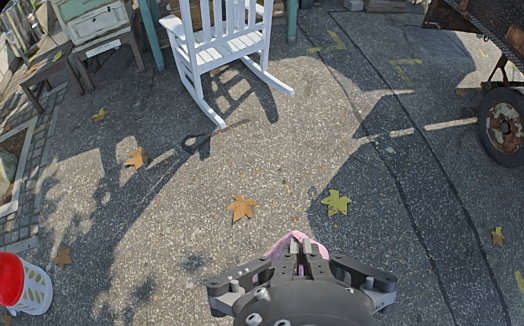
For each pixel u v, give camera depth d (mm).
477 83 2200
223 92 1976
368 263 1443
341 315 112
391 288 178
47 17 2607
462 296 1348
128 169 1672
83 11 1464
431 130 1872
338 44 2297
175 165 1688
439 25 1826
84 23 1542
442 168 1725
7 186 1584
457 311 1311
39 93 1891
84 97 2008
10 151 1762
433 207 1595
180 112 1887
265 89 1992
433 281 1394
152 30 1764
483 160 1776
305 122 1854
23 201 1545
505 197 1641
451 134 1867
